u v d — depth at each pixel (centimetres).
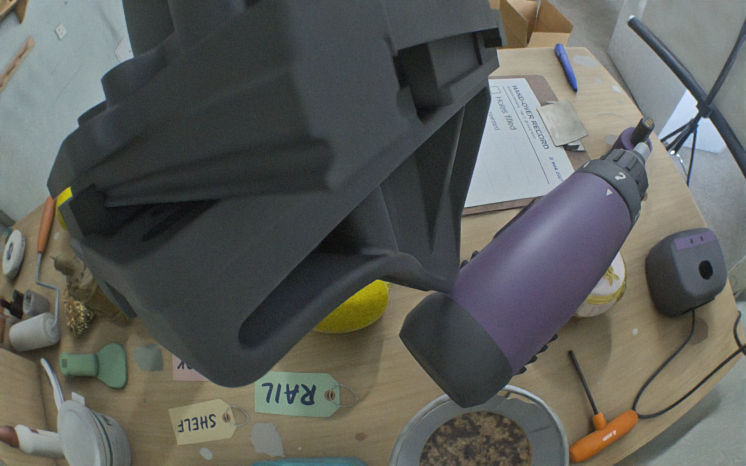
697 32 67.3
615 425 26.1
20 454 16.0
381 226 6.0
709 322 30.9
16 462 13.9
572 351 31.7
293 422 30.8
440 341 13.0
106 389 31.6
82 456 20.7
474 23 5.6
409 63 5.5
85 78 113.5
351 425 30.6
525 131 44.3
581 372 30.4
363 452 29.3
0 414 15.9
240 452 29.2
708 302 29.3
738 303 83.3
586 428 28.3
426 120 6.0
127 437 28.8
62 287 38.4
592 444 25.4
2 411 16.8
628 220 15.7
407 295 36.1
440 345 12.9
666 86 121.6
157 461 27.9
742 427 17.0
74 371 30.5
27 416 22.8
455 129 8.4
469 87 6.5
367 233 5.9
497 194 40.2
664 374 29.3
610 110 46.6
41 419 26.2
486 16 6.4
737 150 67.5
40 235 39.9
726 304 31.4
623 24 145.1
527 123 44.9
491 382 12.8
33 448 16.5
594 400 29.5
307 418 31.0
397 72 5.8
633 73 149.6
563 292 13.7
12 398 20.9
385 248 6.2
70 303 33.2
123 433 28.6
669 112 124.0
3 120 54.8
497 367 12.7
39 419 25.7
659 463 25.5
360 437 30.0
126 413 30.3
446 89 5.6
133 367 33.2
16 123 64.0
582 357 31.8
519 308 13.3
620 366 30.7
